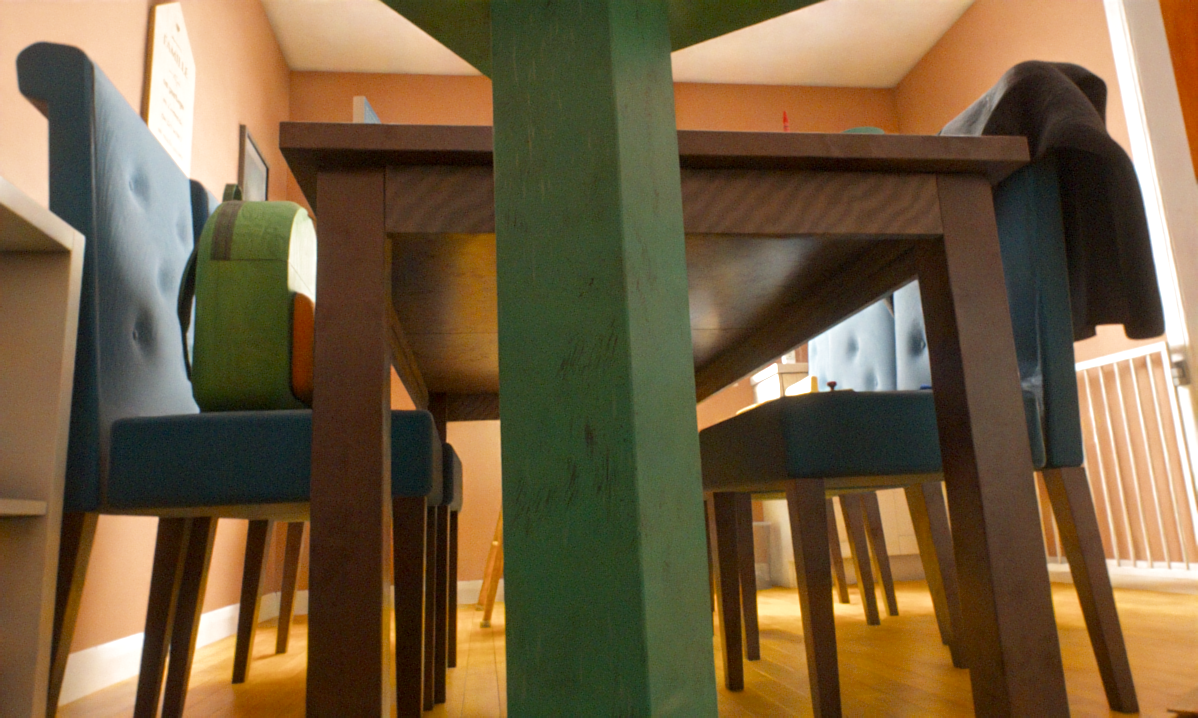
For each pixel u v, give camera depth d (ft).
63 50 3.825
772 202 3.351
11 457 3.290
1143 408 8.950
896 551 11.282
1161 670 4.791
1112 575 9.385
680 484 1.799
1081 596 4.042
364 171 3.141
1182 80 9.398
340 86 12.772
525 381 1.791
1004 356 3.359
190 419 3.590
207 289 3.980
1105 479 9.179
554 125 1.860
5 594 3.188
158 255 4.306
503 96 1.946
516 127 1.912
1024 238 4.356
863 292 4.573
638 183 1.831
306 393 4.172
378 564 2.858
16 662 3.146
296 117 12.570
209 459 3.560
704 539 1.870
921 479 4.635
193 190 5.300
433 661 4.755
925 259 3.578
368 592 2.835
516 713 1.676
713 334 6.391
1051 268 4.275
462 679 5.647
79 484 3.460
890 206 3.424
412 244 4.059
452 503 5.211
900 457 3.910
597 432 1.685
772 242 4.299
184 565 4.861
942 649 5.862
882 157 3.340
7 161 5.011
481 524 11.720
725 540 4.991
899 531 11.370
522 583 1.717
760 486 4.450
